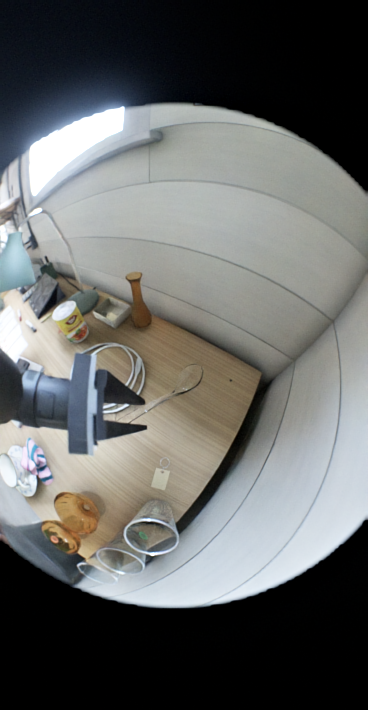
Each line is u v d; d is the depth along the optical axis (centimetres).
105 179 17.3
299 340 25.5
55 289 49.6
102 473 24.1
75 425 11.0
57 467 23.0
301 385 22.2
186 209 19.4
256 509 11.9
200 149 7.9
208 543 11.7
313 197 6.4
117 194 20.7
